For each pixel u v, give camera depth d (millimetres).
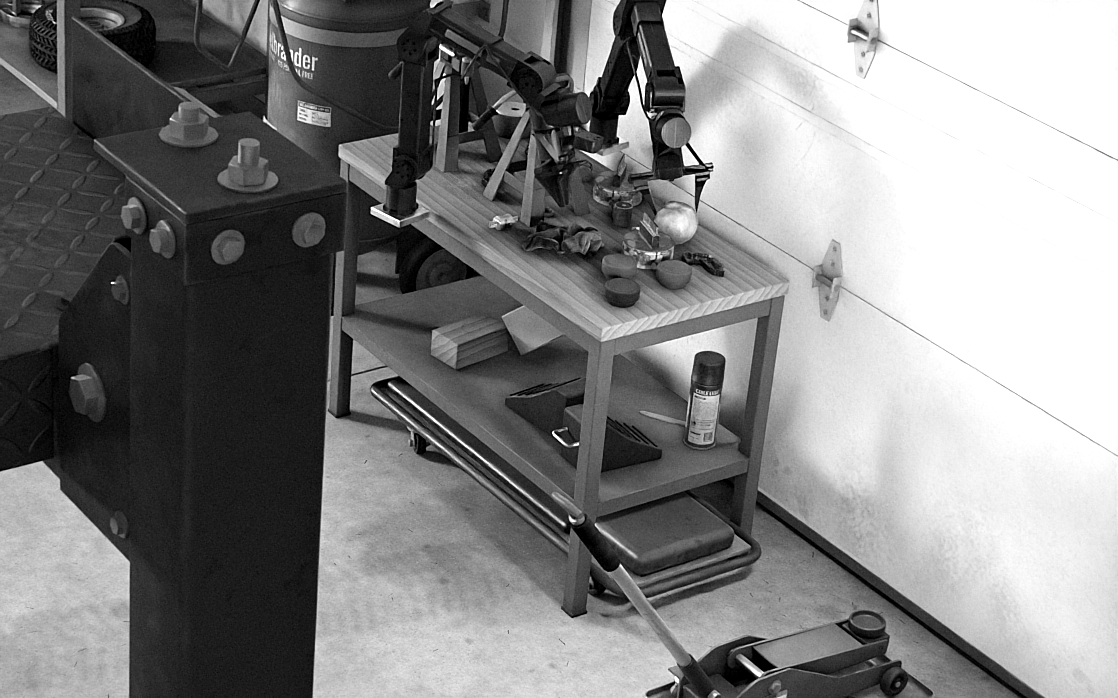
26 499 5280
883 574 5175
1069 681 4789
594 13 5576
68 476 2200
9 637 4838
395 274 6353
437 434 5466
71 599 4968
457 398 5277
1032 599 4825
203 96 6671
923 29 4729
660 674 4901
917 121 4795
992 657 4954
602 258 5005
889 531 5130
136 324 1983
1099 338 4532
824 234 5097
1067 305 4579
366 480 5457
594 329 4756
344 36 5783
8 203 2416
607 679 4872
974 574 4946
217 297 1913
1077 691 4777
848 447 5180
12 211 2401
